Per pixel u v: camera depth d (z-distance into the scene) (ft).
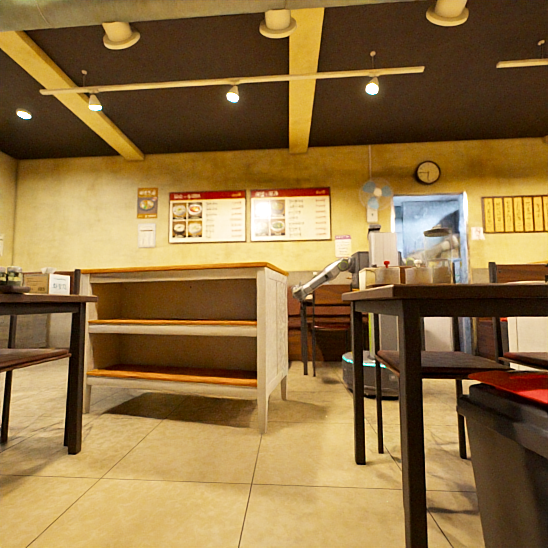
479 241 12.557
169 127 11.817
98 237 13.855
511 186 12.599
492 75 9.175
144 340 6.931
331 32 7.696
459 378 3.206
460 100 10.307
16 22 6.400
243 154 13.581
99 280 6.230
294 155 13.398
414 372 2.314
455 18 6.151
